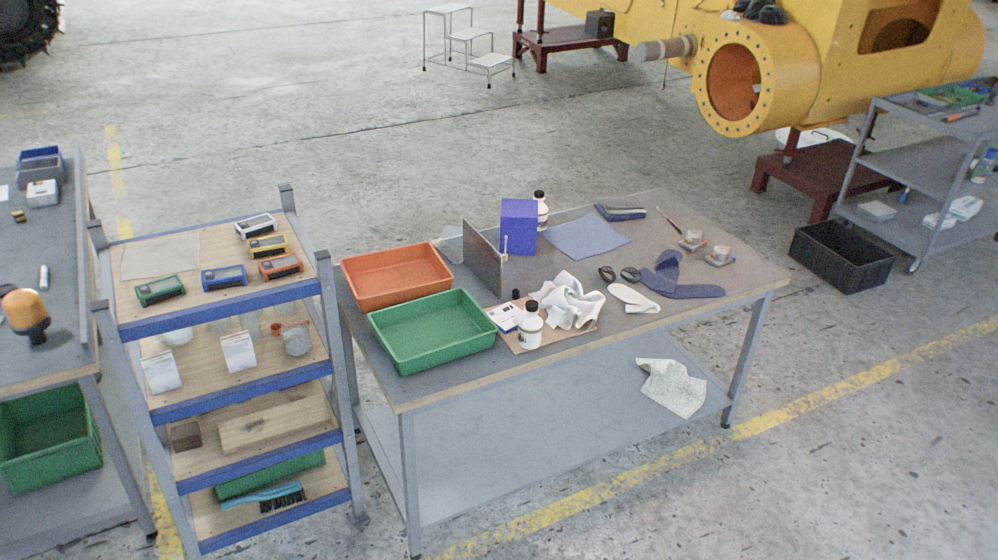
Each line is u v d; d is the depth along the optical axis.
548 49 6.996
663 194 3.157
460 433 2.812
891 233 4.208
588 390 3.039
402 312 2.306
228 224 2.287
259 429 2.373
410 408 2.054
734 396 2.997
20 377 2.012
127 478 2.386
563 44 7.060
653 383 3.068
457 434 2.808
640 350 3.271
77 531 2.407
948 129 3.726
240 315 2.407
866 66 4.258
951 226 4.276
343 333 2.706
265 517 2.488
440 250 2.696
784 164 4.764
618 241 2.805
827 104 4.277
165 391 2.094
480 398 2.980
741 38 4.100
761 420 3.167
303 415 2.433
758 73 4.785
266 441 2.355
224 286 1.984
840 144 5.154
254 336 2.316
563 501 2.770
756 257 2.737
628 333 2.354
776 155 4.973
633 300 2.471
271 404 2.503
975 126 3.794
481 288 2.511
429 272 2.577
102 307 1.770
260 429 2.374
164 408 2.038
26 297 2.035
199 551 2.381
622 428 2.860
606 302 2.462
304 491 2.574
